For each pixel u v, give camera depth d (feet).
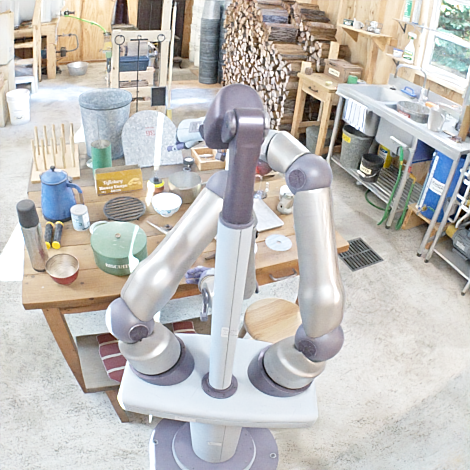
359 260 8.206
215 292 1.991
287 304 5.020
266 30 13.515
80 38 20.915
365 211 10.137
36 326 5.156
